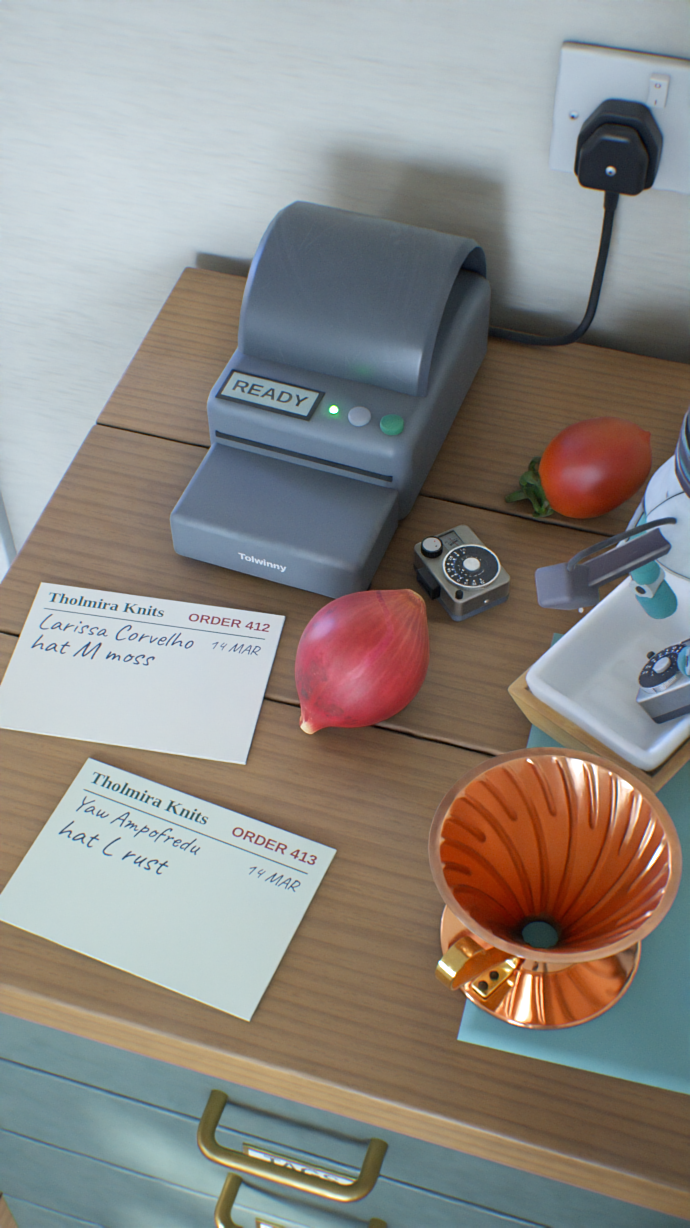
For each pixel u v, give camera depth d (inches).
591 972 32.26
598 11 37.41
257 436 38.74
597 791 31.54
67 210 47.11
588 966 32.34
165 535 39.76
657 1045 31.46
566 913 32.53
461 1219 36.66
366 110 41.38
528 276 43.78
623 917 30.35
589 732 34.17
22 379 53.36
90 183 46.06
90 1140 40.54
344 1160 36.11
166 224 46.35
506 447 41.36
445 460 41.13
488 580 37.55
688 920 33.09
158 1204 42.83
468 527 38.75
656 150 38.45
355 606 34.63
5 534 59.58
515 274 43.87
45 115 44.71
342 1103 31.57
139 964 32.64
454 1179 34.93
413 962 32.65
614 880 31.49
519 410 42.17
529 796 31.84
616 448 37.76
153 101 43.22
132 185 45.64
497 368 43.15
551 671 34.88
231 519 37.91
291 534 37.59
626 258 42.36
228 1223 38.37
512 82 39.48
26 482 57.48
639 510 30.67
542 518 39.90
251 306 38.68
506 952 31.66
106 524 40.02
